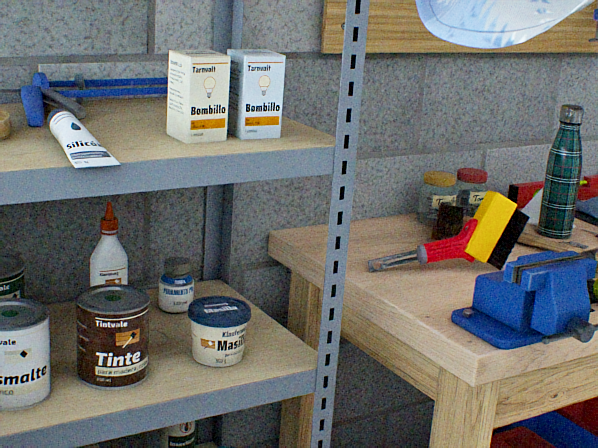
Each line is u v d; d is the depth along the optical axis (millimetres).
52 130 1228
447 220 1783
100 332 1298
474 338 1387
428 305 1499
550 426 2274
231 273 1795
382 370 2090
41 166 1117
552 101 2132
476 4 636
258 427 1945
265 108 1333
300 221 1845
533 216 1975
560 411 2274
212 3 1607
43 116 1311
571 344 1439
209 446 1856
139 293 1355
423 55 1890
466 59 1953
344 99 1318
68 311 1575
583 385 1585
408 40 1818
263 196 1781
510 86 2044
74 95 1445
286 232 1801
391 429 2163
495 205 1640
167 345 1479
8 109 1416
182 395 1328
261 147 1291
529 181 2166
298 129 1421
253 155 1267
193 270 1746
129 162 1173
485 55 1980
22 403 1251
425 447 2247
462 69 1955
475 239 1640
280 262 1780
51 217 1564
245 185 1752
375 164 1904
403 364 1576
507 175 2121
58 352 1426
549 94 2118
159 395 1323
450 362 1380
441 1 704
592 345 1470
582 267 1346
